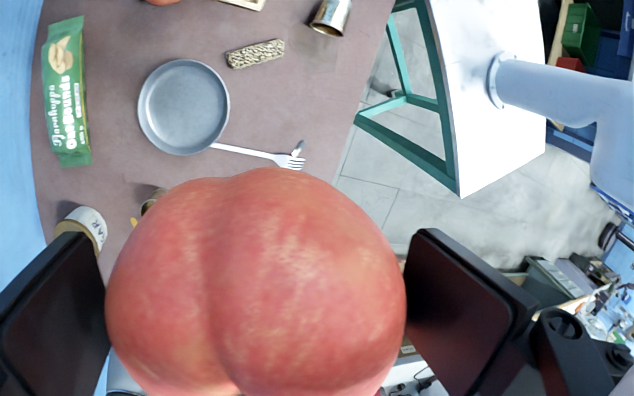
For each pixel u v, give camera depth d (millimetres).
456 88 421
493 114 467
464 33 372
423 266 67
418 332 67
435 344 60
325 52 349
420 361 1033
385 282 52
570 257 3154
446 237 66
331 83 375
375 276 51
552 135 1599
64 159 278
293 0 302
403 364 997
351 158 1441
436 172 612
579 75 260
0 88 159
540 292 2296
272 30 317
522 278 2444
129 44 266
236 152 388
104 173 338
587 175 2302
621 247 3802
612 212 3285
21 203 263
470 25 367
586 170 2244
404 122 1414
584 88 248
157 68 279
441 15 350
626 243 3005
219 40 305
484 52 397
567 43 1061
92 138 307
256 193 52
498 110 465
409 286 73
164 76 299
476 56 398
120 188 357
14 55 164
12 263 237
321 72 363
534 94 342
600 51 1095
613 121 213
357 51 359
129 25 253
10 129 206
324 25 327
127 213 379
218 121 351
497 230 2126
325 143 418
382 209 1659
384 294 50
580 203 2526
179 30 281
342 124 410
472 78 418
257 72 341
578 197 2434
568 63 1084
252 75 341
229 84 339
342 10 290
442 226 1882
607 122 225
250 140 386
